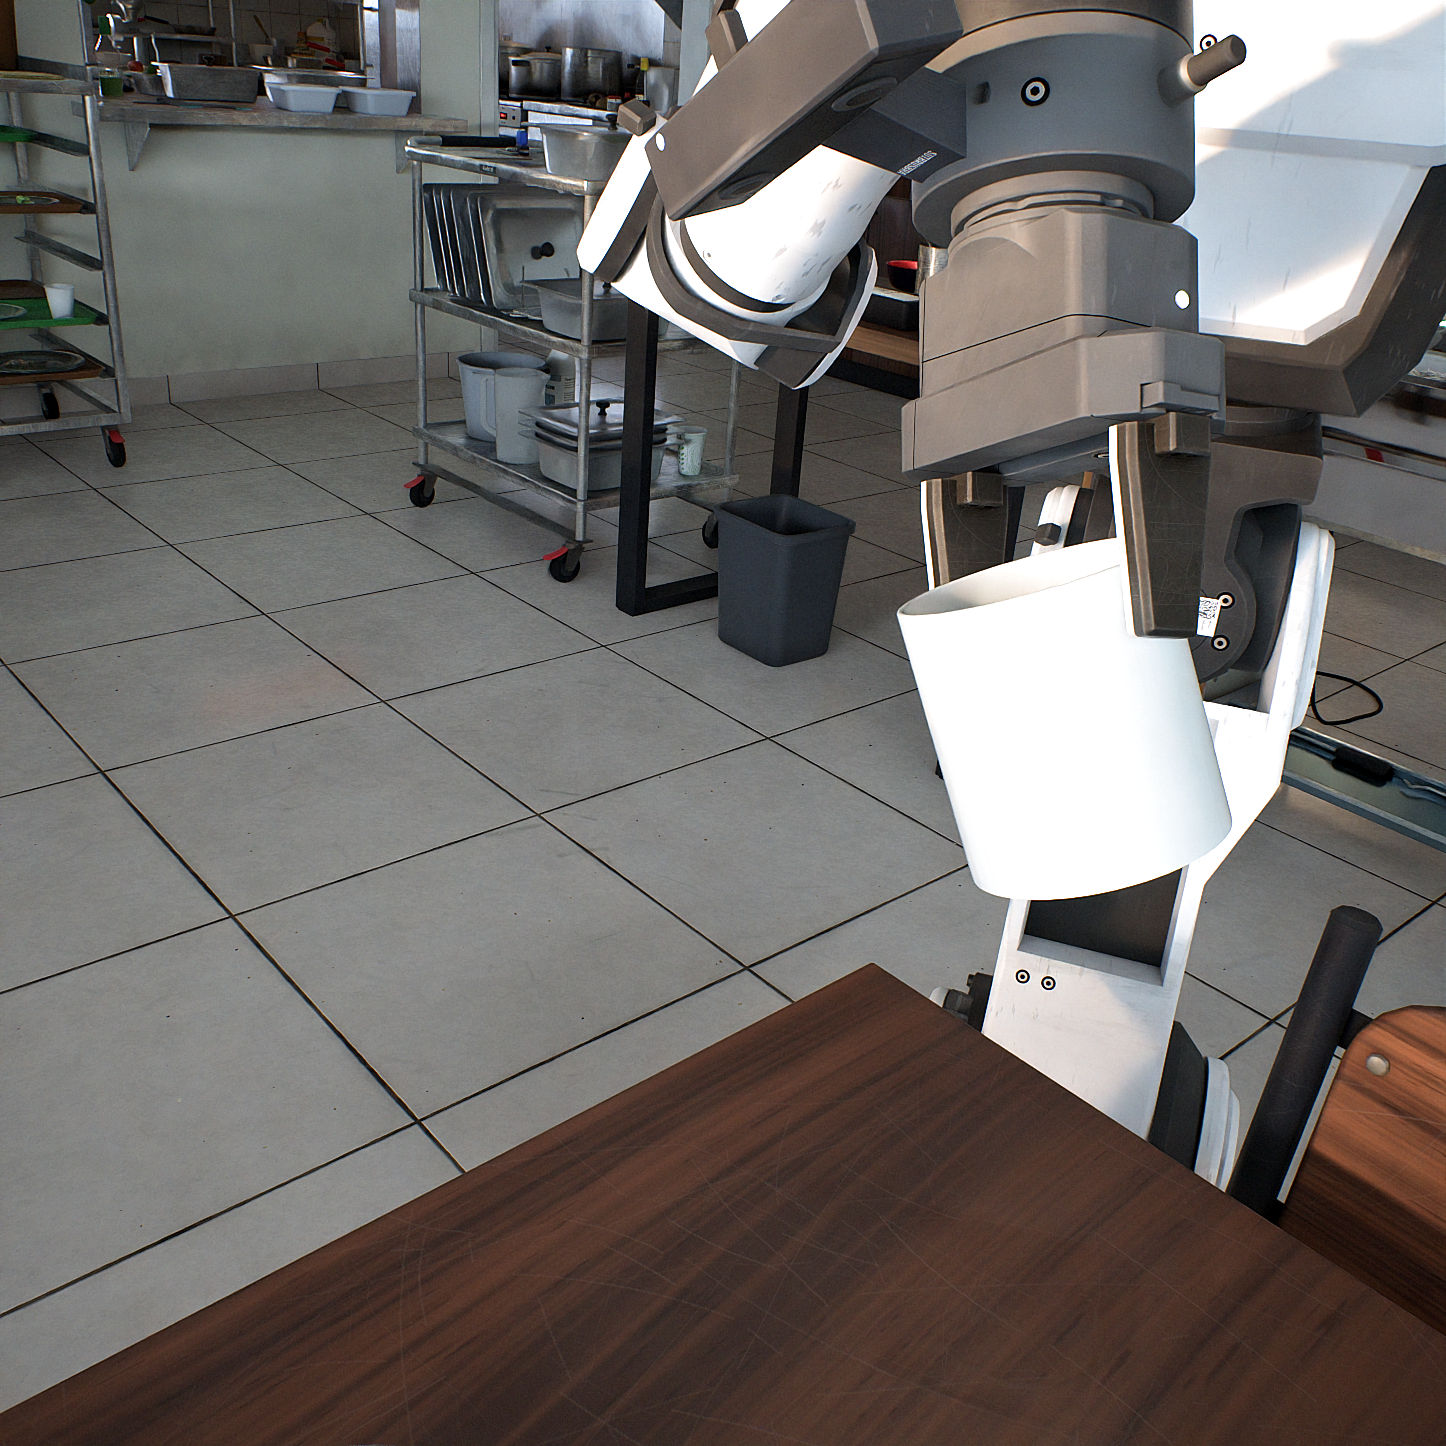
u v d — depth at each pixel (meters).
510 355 3.702
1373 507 1.939
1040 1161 0.570
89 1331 1.330
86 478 3.727
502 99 6.706
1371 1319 0.508
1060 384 0.395
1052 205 0.416
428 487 3.688
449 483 3.931
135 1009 1.763
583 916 2.026
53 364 3.801
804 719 2.690
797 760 2.530
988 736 0.410
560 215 3.421
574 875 2.124
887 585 3.425
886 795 2.433
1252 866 2.302
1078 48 0.398
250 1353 0.460
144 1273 1.395
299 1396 0.447
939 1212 0.540
